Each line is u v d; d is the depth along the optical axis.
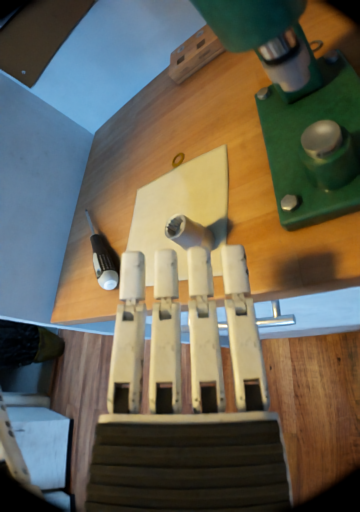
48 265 0.483
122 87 0.539
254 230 0.223
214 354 0.117
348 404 0.766
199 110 0.348
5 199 0.447
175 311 0.132
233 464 0.080
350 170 0.157
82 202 0.521
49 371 2.168
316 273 0.176
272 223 0.213
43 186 0.515
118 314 0.134
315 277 0.175
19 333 1.790
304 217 0.180
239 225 0.236
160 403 0.108
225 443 0.086
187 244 0.229
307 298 0.340
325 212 0.172
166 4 0.385
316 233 0.185
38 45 0.430
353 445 0.700
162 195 0.334
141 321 0.131
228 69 0.337
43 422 1.504
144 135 0.435
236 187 0.254
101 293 0.354
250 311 0.127
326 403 0.813
